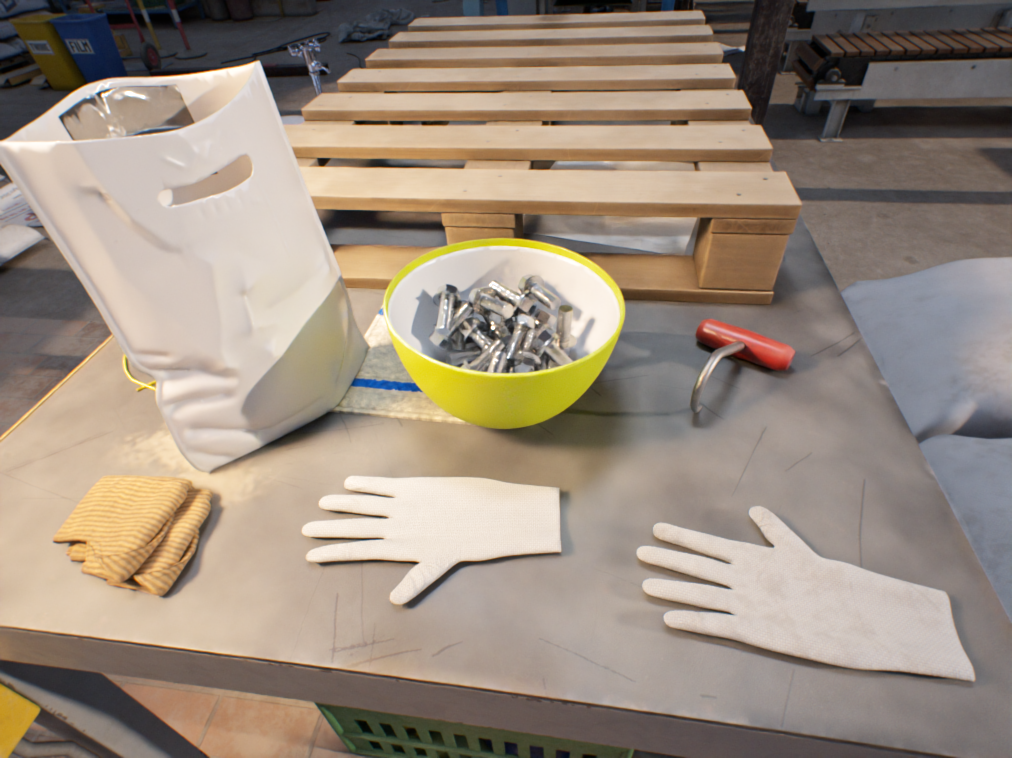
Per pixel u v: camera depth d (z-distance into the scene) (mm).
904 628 449
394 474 594
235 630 479
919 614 455
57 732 744
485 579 502
